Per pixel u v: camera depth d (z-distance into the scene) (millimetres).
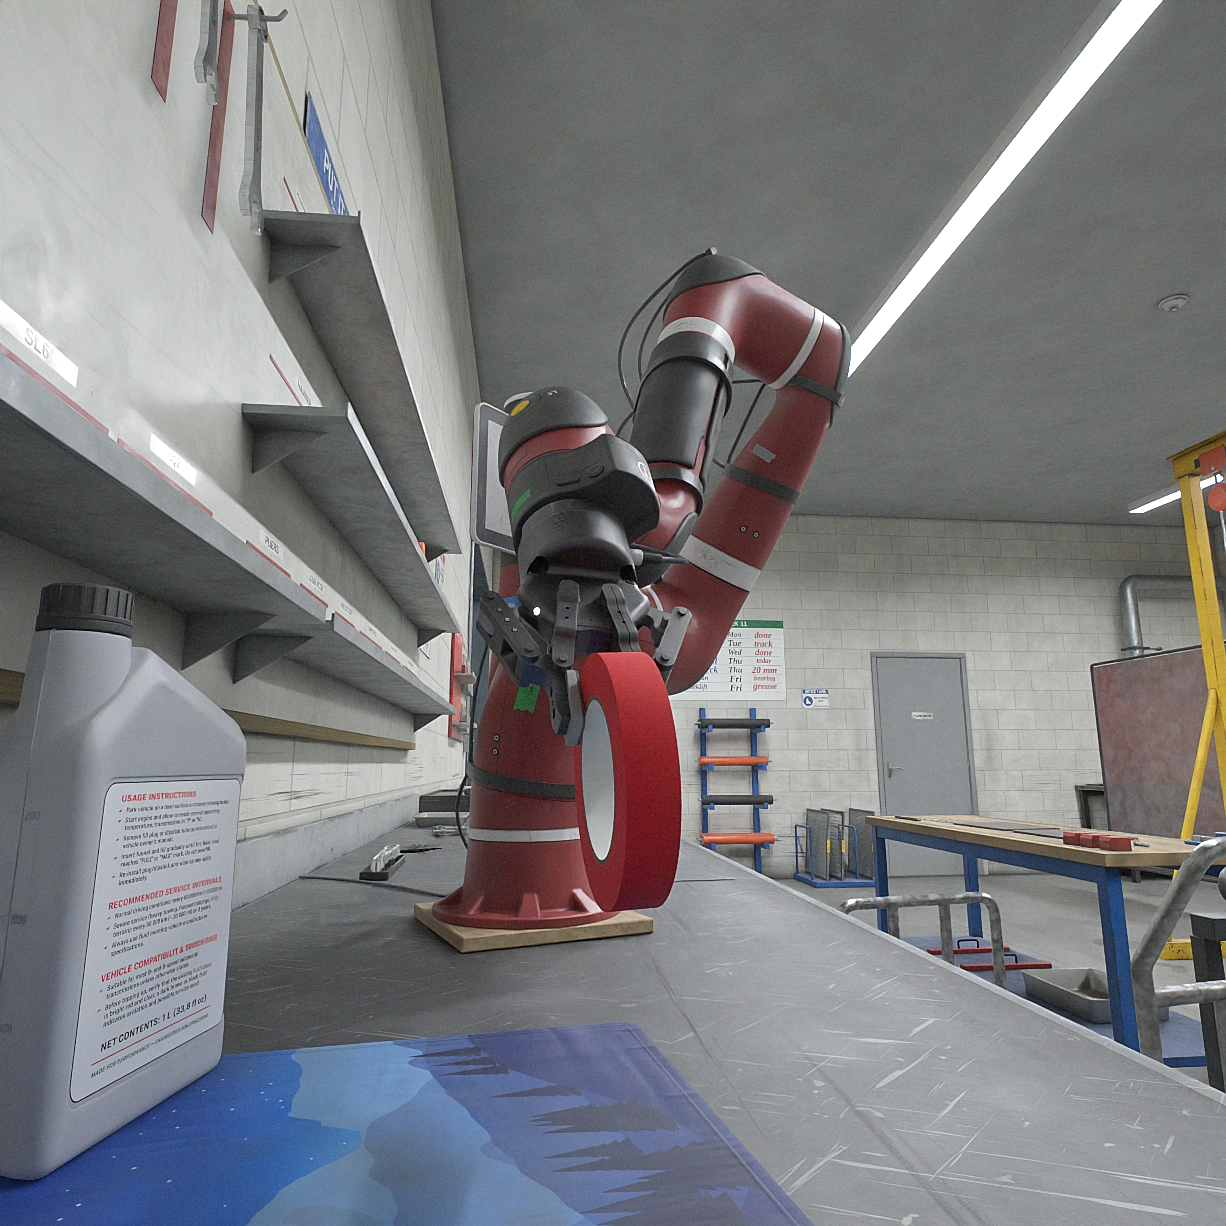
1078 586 8480
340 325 1246
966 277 4242
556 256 4058
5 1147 341
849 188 3582
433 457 1807
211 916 461
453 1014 578
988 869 7804
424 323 2692
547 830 857
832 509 8123
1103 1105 422
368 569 1714
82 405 615
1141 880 7415
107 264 647
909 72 2981
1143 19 2386
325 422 979
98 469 415
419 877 1275
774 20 2771
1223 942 4486
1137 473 7130
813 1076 462
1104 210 3729
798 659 7991
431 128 2777
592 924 824
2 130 518
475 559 5943
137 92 691
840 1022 558
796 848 7567
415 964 723
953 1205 327
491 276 4223
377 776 1994
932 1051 502
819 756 7830
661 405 790
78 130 603
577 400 619
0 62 514
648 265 4133
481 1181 341
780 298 932
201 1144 375
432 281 2880
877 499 7818
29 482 434
